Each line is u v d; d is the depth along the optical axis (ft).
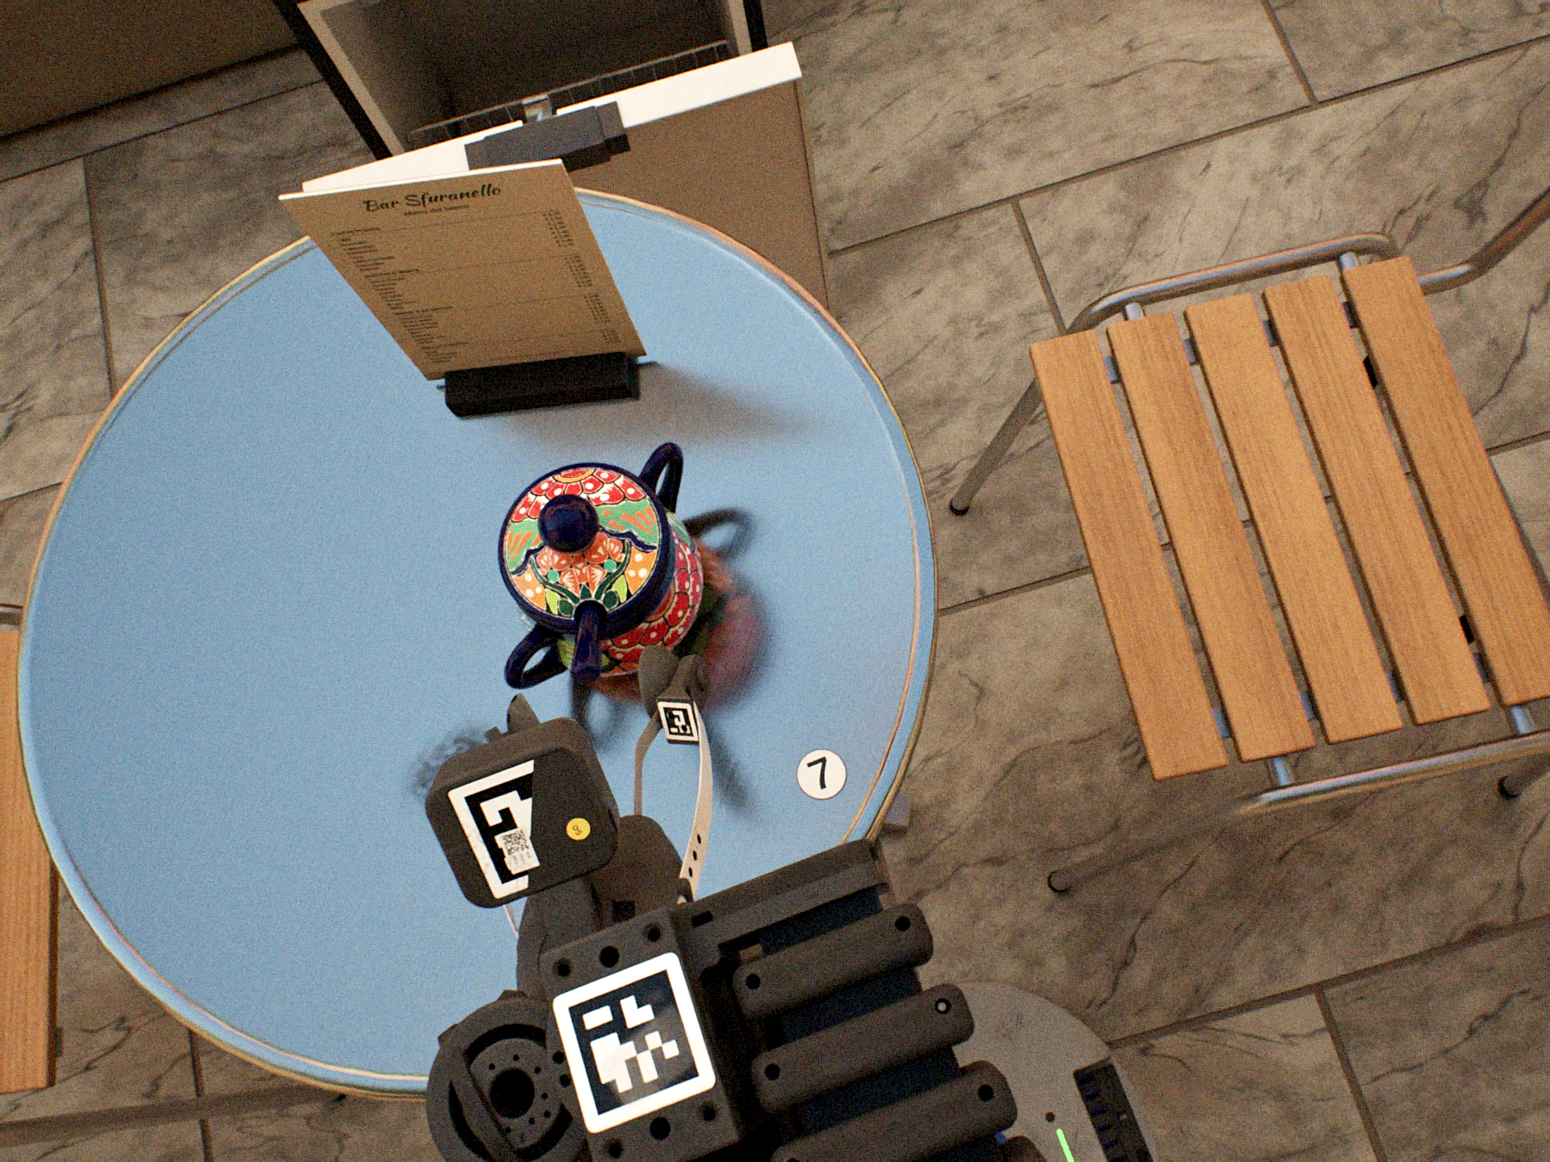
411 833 2.664
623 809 2.631
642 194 4.076
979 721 5.018
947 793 4.953
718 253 2.976
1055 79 5.803
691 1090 0.973
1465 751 3.415
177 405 3.013
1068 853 4.843
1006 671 5.063
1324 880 4.722
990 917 4.808
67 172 6.244
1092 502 3.679
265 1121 4.881
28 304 6.049
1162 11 5.844
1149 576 3.600
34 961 3.628
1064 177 5.658
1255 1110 4.532
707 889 2.567
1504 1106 4.450
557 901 1.434
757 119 3.888
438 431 2.923
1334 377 3.708
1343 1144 4.471
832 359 2.870
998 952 4.770
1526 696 3.402
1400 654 3.468
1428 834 4.729
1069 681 5.026
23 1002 3.598
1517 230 3.604
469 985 2.564
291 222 6.021
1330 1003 4.604
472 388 2.877
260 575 2.867
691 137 3.888
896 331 5.535
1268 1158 4.484
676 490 2.687
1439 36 5.659
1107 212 5.587
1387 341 3.722
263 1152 4.849
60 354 5.951
